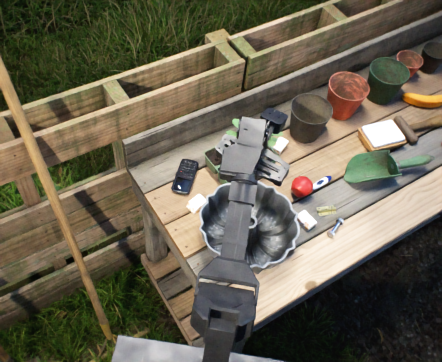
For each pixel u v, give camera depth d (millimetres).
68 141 1297
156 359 1073
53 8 3009
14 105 1126
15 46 2791
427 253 2269
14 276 1630
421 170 1504
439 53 1765
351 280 2154
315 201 1402
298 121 1447
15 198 2130
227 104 1450
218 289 765
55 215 1371
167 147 1443
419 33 1806
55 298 1898
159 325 1962
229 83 1500
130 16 3061
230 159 817
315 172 1467
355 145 1545
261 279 1244
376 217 1388
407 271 2206
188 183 1383
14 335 1804
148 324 1918
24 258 1590
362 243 1335
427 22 1777
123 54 2772
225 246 785
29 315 1869
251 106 1530
